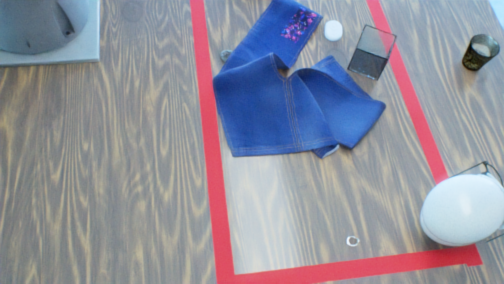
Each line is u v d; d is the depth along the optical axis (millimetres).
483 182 874
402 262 939
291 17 1206
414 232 972
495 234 984
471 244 895
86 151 996
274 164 1018
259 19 1203
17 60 1073
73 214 931
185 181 983
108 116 1040
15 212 923
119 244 910
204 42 1159
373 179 1021
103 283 874
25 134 1003
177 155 1009
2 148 984
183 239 925
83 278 876
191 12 1201
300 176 1010
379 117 1098
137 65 1110
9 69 1076
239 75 1066
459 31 1247
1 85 1055
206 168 1000
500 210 854
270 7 1216
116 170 982
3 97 1041
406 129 1088
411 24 1244
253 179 997
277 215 964
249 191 984
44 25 1048
